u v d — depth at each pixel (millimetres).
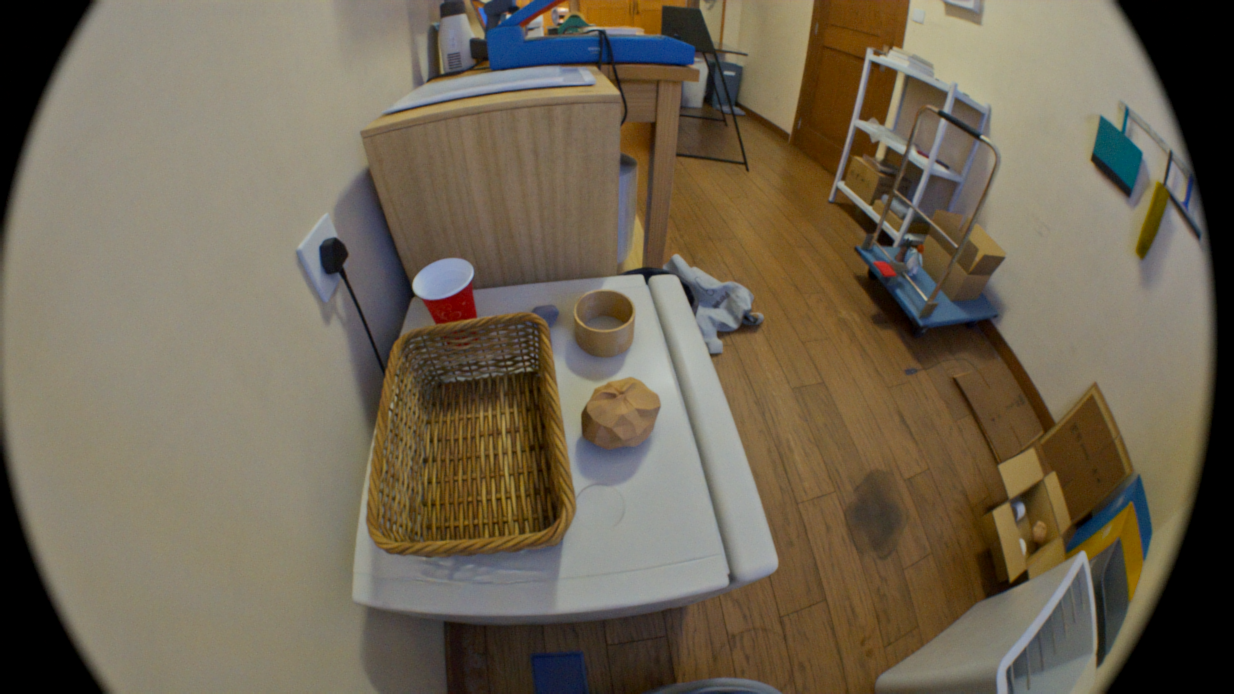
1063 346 737
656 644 619
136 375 117
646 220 1028
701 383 469
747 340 1196
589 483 382
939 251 1175
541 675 556
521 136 461
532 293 585
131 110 70
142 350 126
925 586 603
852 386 1059
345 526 376
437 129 431
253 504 228
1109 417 443
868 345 1178
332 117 386
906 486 810
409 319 548
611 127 469
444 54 683
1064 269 699
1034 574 405
